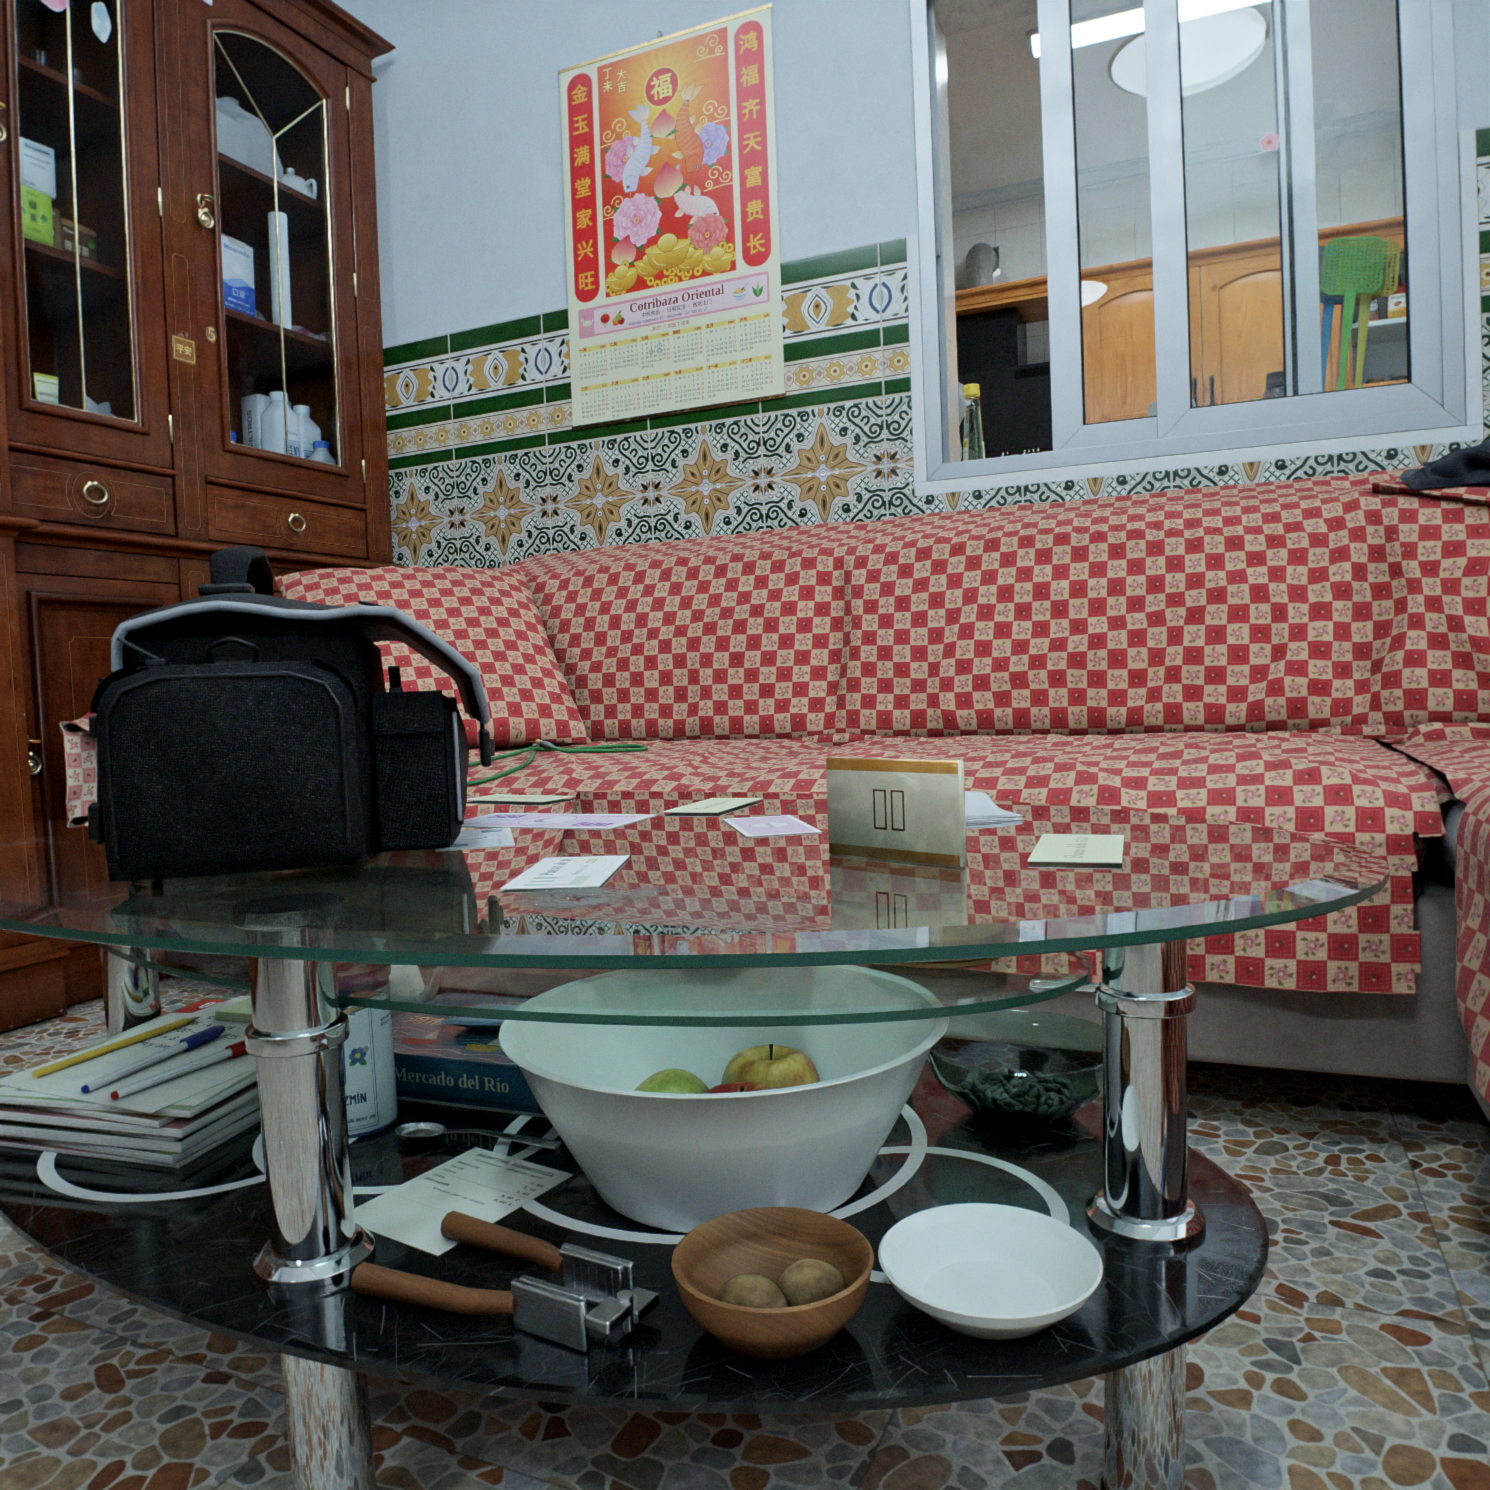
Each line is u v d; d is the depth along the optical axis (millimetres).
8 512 1827
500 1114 888
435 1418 799
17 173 1873
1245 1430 748
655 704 2158
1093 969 1245
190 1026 1008
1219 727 1737
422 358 2774
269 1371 860
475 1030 976
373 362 2702
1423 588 1634
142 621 659
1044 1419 772
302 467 2493
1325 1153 1176
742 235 2386
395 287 2806
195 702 631
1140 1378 656
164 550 2148
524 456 2666
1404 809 1136
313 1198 638
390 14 2756
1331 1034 1190
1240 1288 592
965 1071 946
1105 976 662
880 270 2269
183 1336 911
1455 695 1598
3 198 1859
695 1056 880
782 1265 614
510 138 2631
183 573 2199
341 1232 650
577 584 2308
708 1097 608
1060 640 1833
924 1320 577
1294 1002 1203
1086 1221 675
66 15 1965
